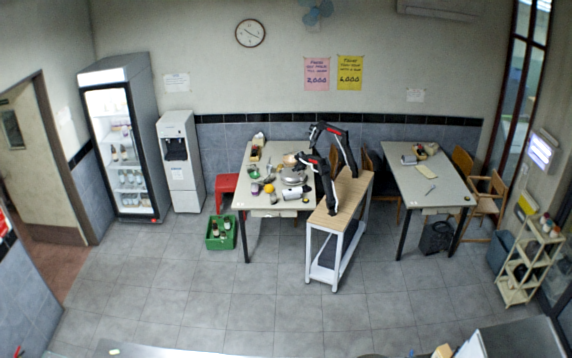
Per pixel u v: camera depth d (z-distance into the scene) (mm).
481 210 3118
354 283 3117
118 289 3016
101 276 3140
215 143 3952
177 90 3613
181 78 3539
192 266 3321
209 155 4039
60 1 2521
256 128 3843
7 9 1830
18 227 3707
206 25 3231
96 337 2521
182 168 3680
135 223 3866
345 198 2961
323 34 3270
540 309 2569
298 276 3215
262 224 3859
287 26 3236
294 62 3439
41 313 2349
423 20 3125
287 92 3618
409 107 3658
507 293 2775
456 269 3162
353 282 3127
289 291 3063
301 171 3204
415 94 3570
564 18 1968
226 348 2550
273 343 2598
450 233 3250
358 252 3457
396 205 4087
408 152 3659
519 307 2647
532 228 2386
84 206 3271
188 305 2912
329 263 3044
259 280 3179
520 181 2936
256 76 3528
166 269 3275
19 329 2009
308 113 3733
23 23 2070
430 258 3323
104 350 1577
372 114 3714
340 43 3314
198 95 3647
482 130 3759
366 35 3255
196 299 2974
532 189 2721
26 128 2676
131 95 3003
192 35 3286
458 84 3474
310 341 2608
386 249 3473
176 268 3291
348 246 3302
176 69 3484
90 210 3391
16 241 2153
